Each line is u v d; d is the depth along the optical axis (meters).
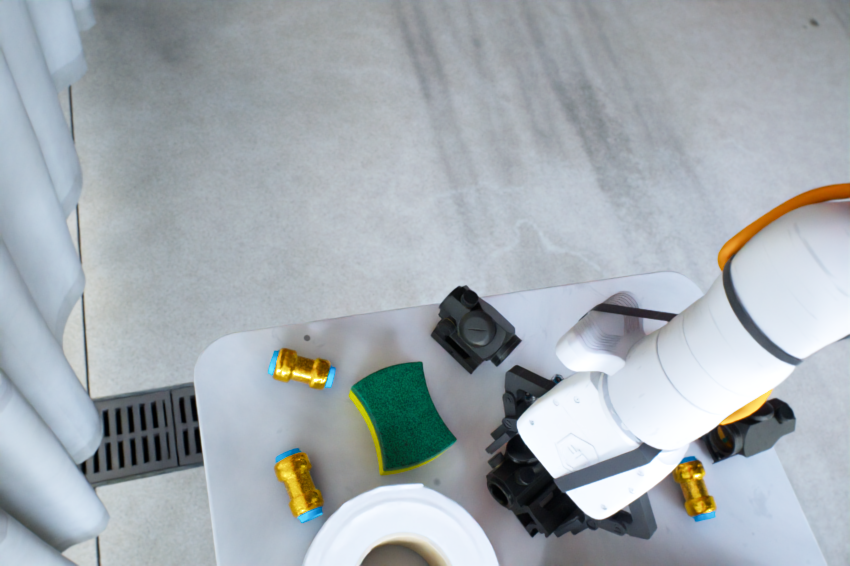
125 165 1.567
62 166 1.316
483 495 0.654
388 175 1.713
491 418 0.690
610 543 0.659
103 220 1.496
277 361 0.639
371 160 1.722
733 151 2.019
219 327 1.445
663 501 0.690
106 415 1.342
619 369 0.504
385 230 1.640
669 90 2.077
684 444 0.500
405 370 0.663
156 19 1.775
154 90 1.676
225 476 0.611
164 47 1.740
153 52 1.726
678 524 0.683
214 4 1.840
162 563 1.229
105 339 1.383
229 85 1.731
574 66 2.034
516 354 0.728
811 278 0.363
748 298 0.403
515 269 1.670
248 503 0.606
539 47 2.038
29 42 1.100
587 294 0.781
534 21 2.084
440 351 0.711
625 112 1.994
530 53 2.018
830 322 0.366
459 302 0.660
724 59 2.199
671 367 0.462
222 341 0.666
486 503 0.651
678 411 0.468
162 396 1.359
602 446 0.531
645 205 1.852
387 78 1.855
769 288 0.386
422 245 1.644
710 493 0.705
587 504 0.566
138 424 1.326
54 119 1.242
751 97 2.144
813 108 2.186
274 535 0.599
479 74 1.936
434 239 1.658
